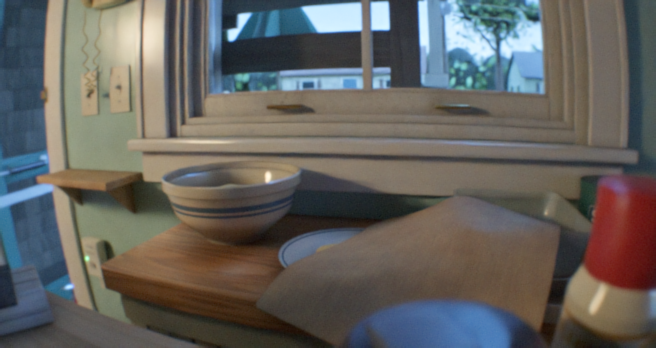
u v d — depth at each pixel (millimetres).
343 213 759
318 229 686
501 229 436
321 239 594
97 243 915
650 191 126
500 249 412
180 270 510
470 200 560
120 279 497
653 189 128
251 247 603
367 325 133
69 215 961
